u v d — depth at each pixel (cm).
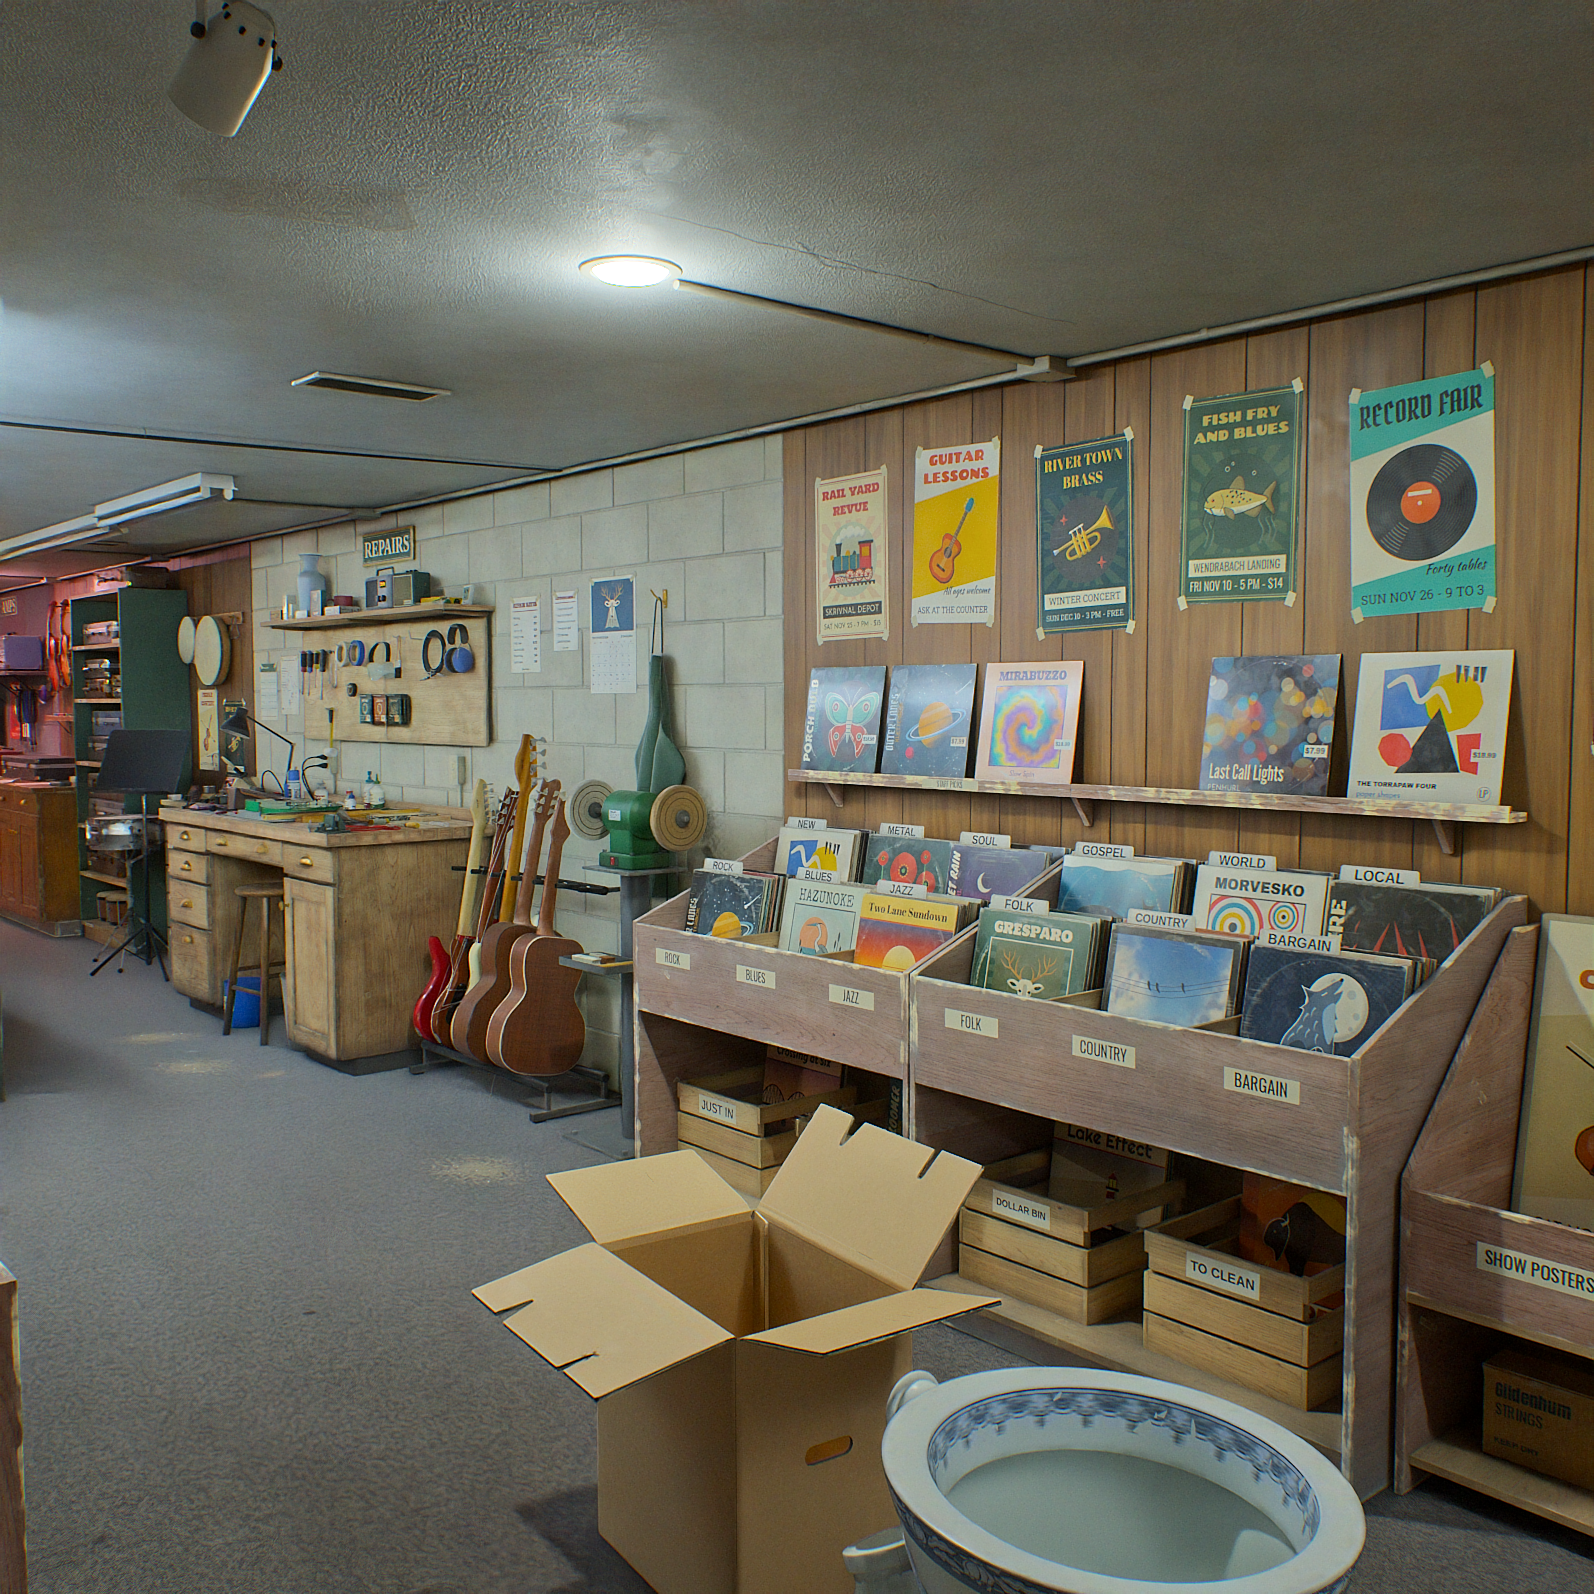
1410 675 307.4
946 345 339.0
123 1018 662.2
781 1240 259.6
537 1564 243.3
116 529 658.7
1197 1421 169.4
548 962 517.0
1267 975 287.6
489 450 490.1
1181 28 182.6
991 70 194.6
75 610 878.9
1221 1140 274.3
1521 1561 243.6
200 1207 415.1
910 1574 177.2
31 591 1068.7
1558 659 286.5
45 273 286.2
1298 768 324.0
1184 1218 308.7
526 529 564.4
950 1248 343.4
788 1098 428.4
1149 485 354.7
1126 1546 172.1
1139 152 224.0
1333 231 262.1
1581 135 217.6
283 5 176.0
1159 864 341.3
